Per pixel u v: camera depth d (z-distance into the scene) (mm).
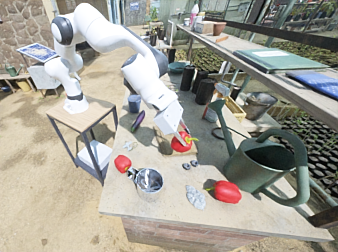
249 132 1517
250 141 508
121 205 552
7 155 1949
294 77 377
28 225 1248
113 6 8790
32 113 2776
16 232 1216
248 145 495
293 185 1274
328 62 2712
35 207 1362
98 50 550
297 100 326
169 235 787
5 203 1425
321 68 396
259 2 1427
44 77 2869
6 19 2959
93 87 3442
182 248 976
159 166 667
